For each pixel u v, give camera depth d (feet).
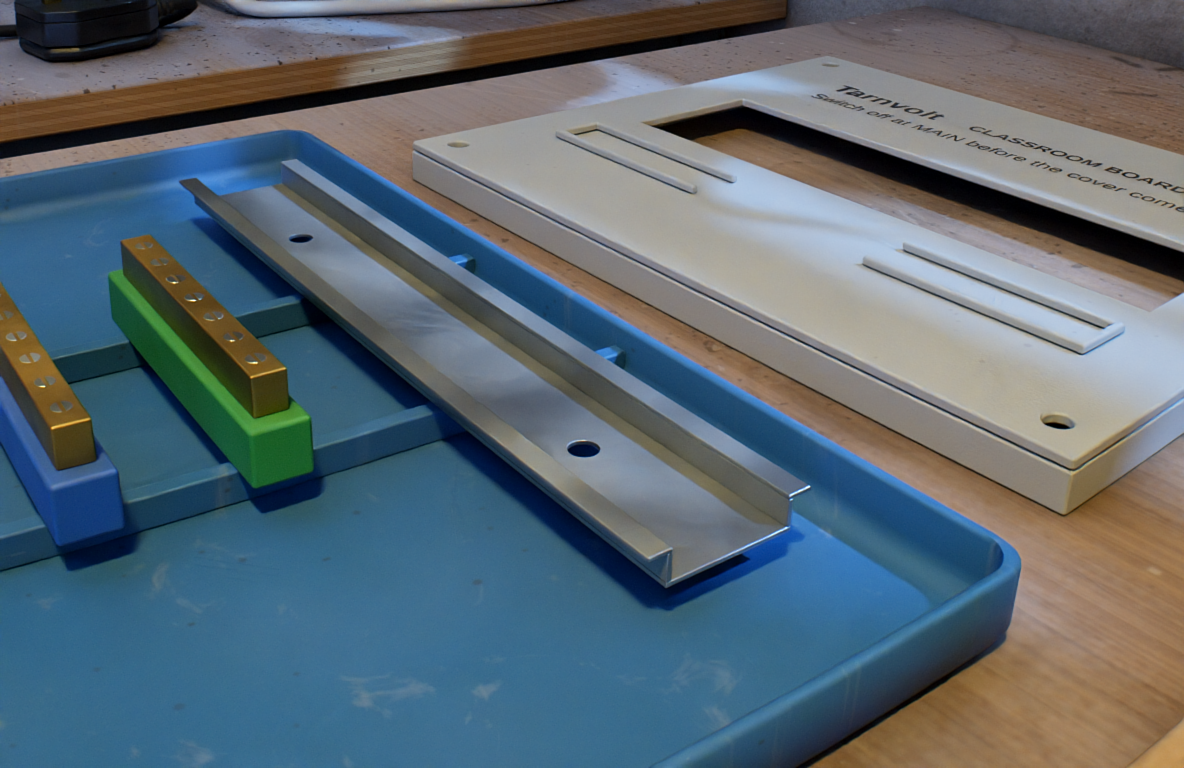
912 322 0.949
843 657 0.635
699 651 0.641
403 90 2.171
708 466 0.755
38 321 0.984
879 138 1.372
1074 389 0.846
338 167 1.267
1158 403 0.826
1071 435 0.789
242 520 0.744
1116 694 0.615
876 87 1.563
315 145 1.305
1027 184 1.237
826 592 0.688
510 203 1.213
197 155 1.282
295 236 1.104
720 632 0.656
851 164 1.420
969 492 0.803
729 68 1.801
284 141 1.334
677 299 1.042
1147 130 1.547
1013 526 0.765
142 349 0.882
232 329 0.790
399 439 0.820
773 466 0.729
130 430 0.836
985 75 1.785
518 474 0.802
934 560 0.700
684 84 1.720
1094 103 1.658
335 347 0.962
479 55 2.123
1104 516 0.771
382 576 0.698
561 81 1.724
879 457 0.846
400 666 0.626
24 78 1.807
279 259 1.000
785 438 0.793
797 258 1.064
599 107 1.467
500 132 1.374
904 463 0.838
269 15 2.181
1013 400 0.834
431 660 0.632
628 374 0.834
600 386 0.836
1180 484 0.802
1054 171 1.272
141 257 0.891
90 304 1.017
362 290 0.999
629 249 1.083
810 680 0.565
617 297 1.087
